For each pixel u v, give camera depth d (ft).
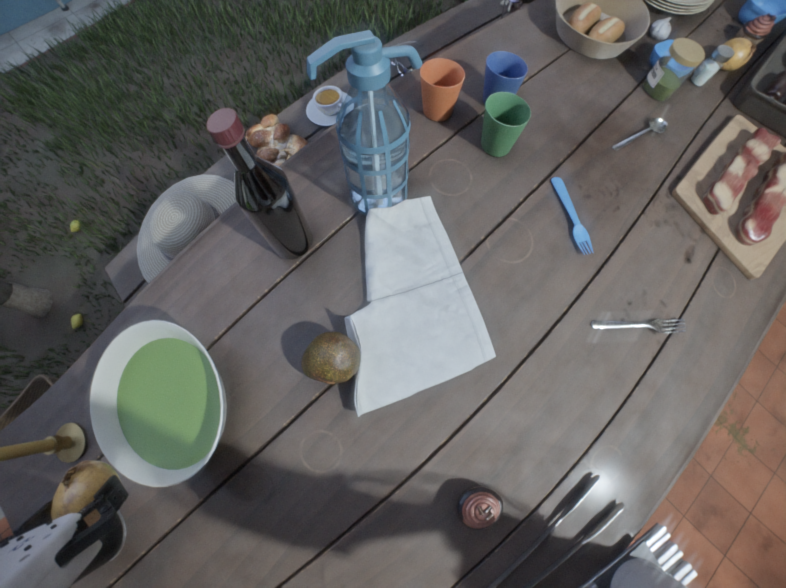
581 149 2.243
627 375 1.846
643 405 1.797
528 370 1.868
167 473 1.529
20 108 5.678
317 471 1.740
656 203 2.139
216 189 3.285
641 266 2.019
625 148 2.255
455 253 2.044
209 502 1.679
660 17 2.697
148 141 5.045
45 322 4.478
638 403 1.801
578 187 2.161
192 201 2.909
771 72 2.493
